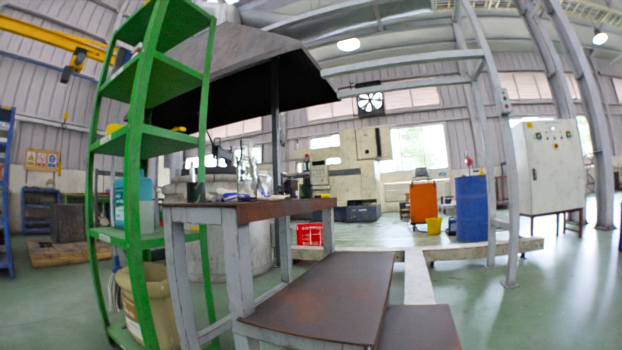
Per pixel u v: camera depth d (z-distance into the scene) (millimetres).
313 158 8073
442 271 1774
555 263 1190
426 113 8314
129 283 688
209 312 850
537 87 6188
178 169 5051
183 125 3408
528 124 1833
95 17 4073
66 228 2158
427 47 7928
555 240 1710
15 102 2519
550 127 1699
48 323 681
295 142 10510
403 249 2063
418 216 3950
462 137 7699
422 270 1412
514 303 926
